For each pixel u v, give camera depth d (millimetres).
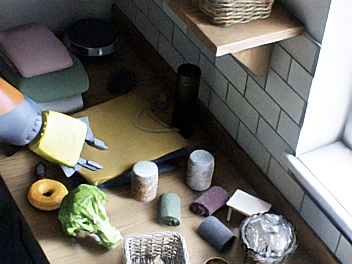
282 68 2089
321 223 2115
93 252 2138
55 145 1794
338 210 2021
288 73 2076
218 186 2355
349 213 2018
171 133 2421
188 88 2367
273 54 2108
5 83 1709
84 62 2714
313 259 2172
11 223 2468
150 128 2433
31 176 2323
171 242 2103
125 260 2039
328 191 2072
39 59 2449
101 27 2773
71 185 2310
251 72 2222
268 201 2299
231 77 2321
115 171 2269
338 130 2187
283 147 2180
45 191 2257
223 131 2423
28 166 2352
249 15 1943
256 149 2303
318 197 2068
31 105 1744
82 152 2325
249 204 2222
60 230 2184
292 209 2210
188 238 2201
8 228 2520
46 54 2463
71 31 2741
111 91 2620
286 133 2151
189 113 2429
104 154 2325
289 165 2147
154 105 2597
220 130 2433
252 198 2240
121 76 2658
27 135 1740
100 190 2305
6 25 2723
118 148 2351
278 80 2120
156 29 2647
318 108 2086
